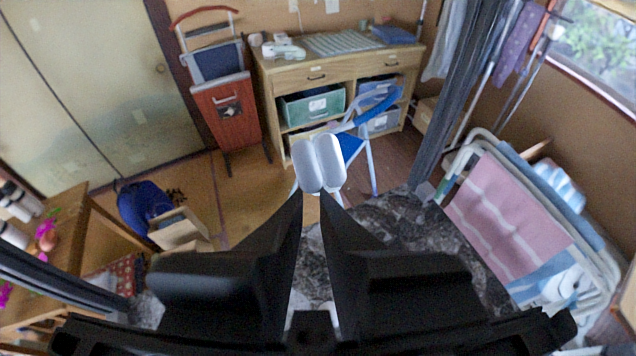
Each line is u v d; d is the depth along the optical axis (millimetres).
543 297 801
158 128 1546
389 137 2012
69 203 723
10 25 591
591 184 1053
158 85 1332
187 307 53
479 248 656
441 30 1259
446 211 752
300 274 488
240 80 1143
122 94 1238
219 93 1158
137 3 930
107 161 1488
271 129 1746
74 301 296
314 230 555
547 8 922
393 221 569
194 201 1584
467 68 339
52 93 961
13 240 534
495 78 1200
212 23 1215
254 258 51
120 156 1525
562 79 1036
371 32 1566
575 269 846
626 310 407
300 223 112
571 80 988
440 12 1272
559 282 820
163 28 1088
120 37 1005
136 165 1655
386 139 1994
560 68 1011
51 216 679
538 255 456
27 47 718
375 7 1567
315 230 555
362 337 54
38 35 722
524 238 486
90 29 879
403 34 1388
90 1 785
